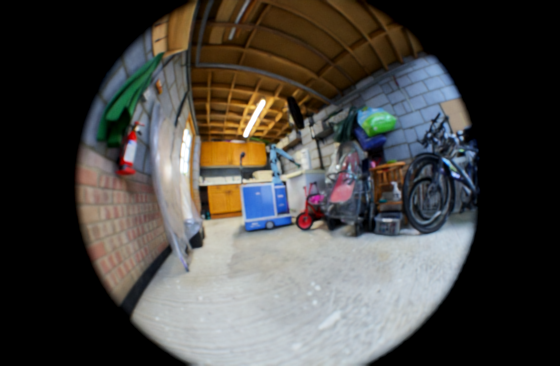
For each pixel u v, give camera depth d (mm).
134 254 218
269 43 773
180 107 1036
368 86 1050
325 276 507
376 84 971
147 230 447
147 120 421
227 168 3336
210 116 2215
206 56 739
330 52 852
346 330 117
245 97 1891
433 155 348
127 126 179
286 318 254
